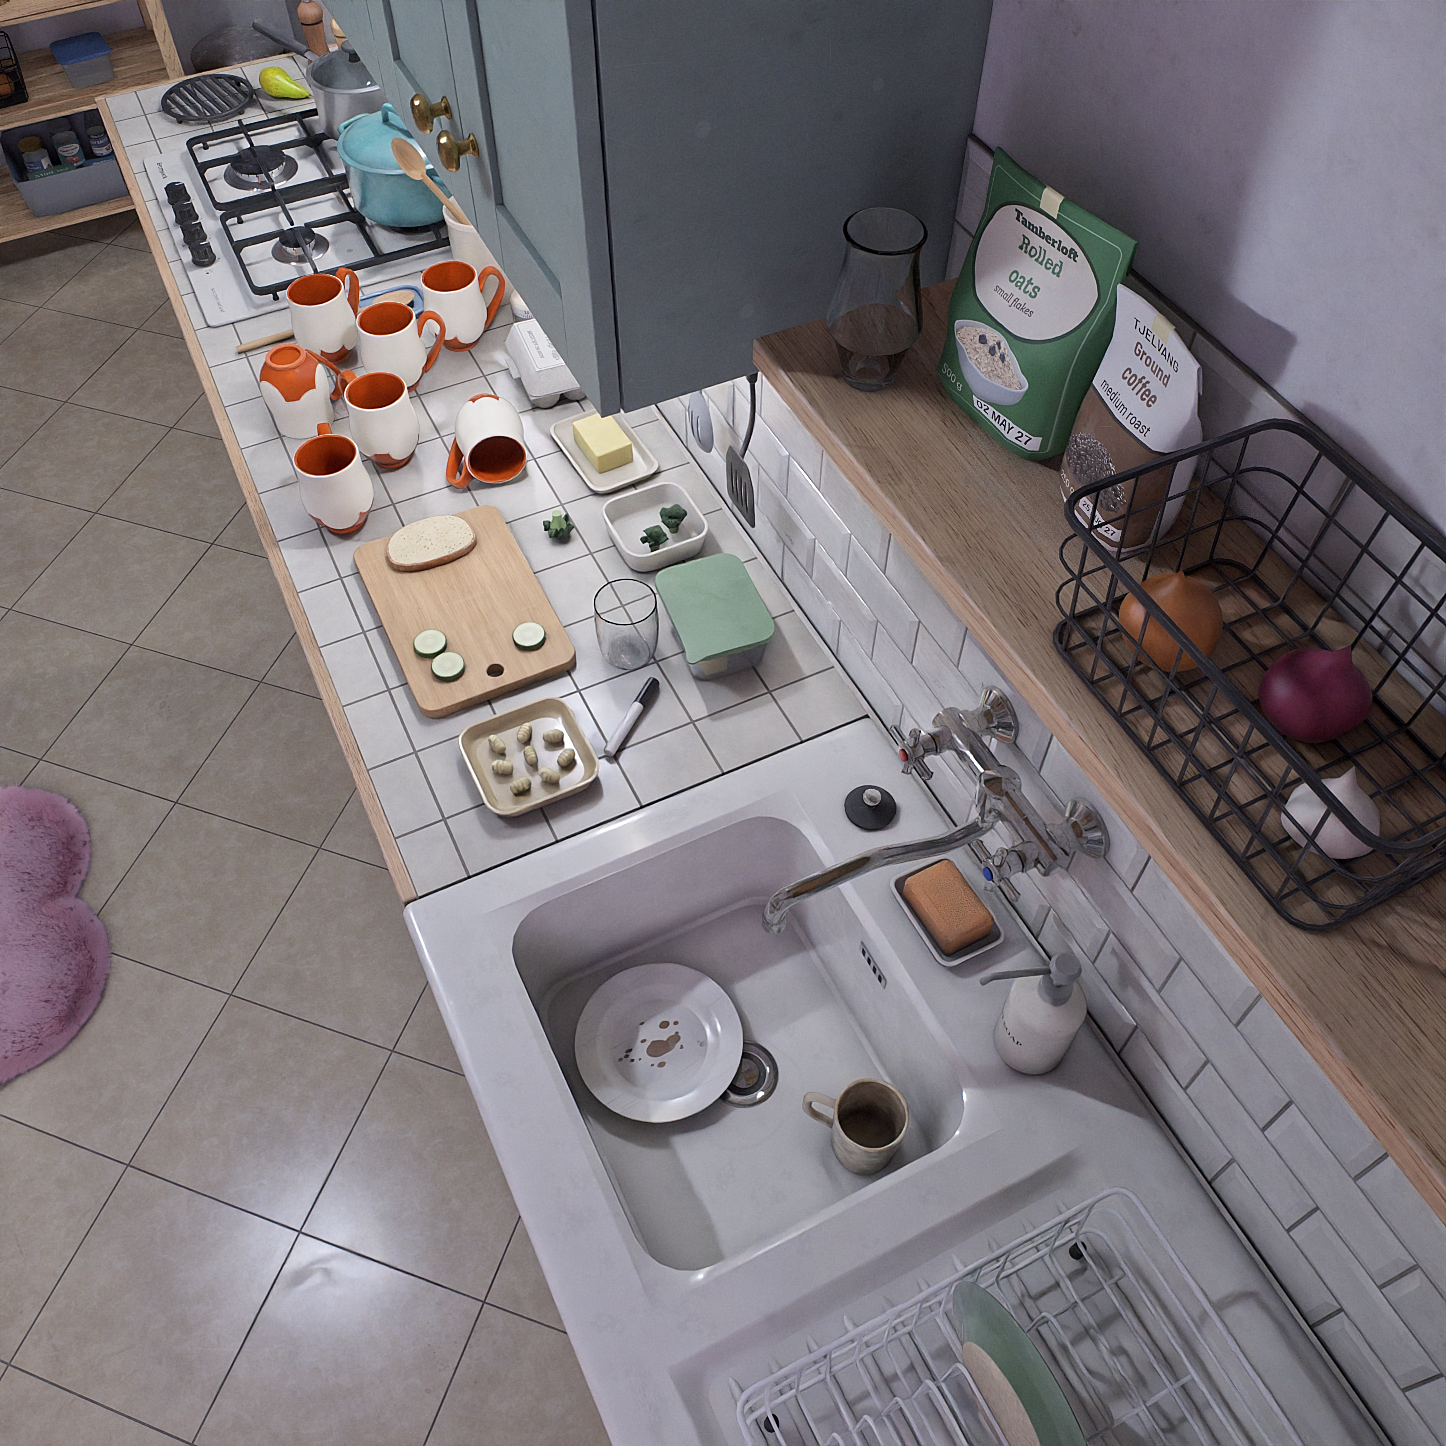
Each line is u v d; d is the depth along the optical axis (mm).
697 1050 1510
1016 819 1196
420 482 1842
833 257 1026
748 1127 1461
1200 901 700
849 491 1422
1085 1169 1254
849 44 889
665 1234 1389
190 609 2896
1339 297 738
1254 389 816
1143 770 739
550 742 1551
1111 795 746
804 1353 1162
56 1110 2193
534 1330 1989
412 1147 2162
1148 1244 1207
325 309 1909
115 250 3757
